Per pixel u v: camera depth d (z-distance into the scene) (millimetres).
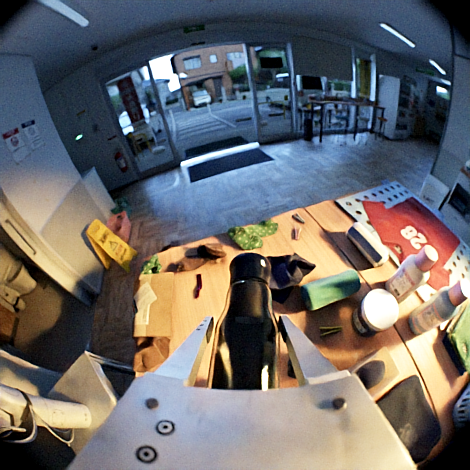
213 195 2359
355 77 2612
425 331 246
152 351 392
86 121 2170
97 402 302
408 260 317
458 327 179
